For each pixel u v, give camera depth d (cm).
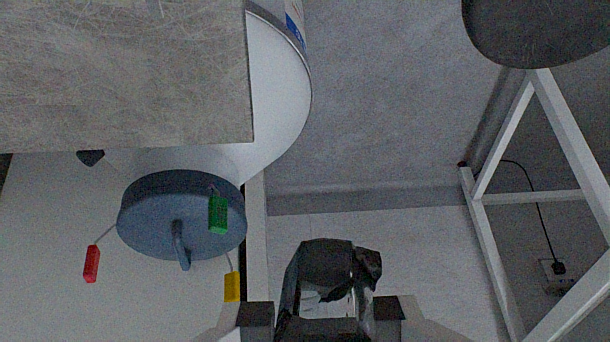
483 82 183.8
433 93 185.8
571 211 221.0
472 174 213.7
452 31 165.5
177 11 45.0
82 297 118.2
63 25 45.3
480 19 92.5
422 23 162.1
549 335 151.8
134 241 88.1
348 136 199.7
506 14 92.1
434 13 159.7
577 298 136.9
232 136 57.7
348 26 160.5
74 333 113.5
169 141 57.5
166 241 87.9
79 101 52.0
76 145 56.8
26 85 50.0
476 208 204.1
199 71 50.3
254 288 120.3
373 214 217.5
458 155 214.5
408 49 169.5
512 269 204.8
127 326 114.6
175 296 118.8
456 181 227.2
